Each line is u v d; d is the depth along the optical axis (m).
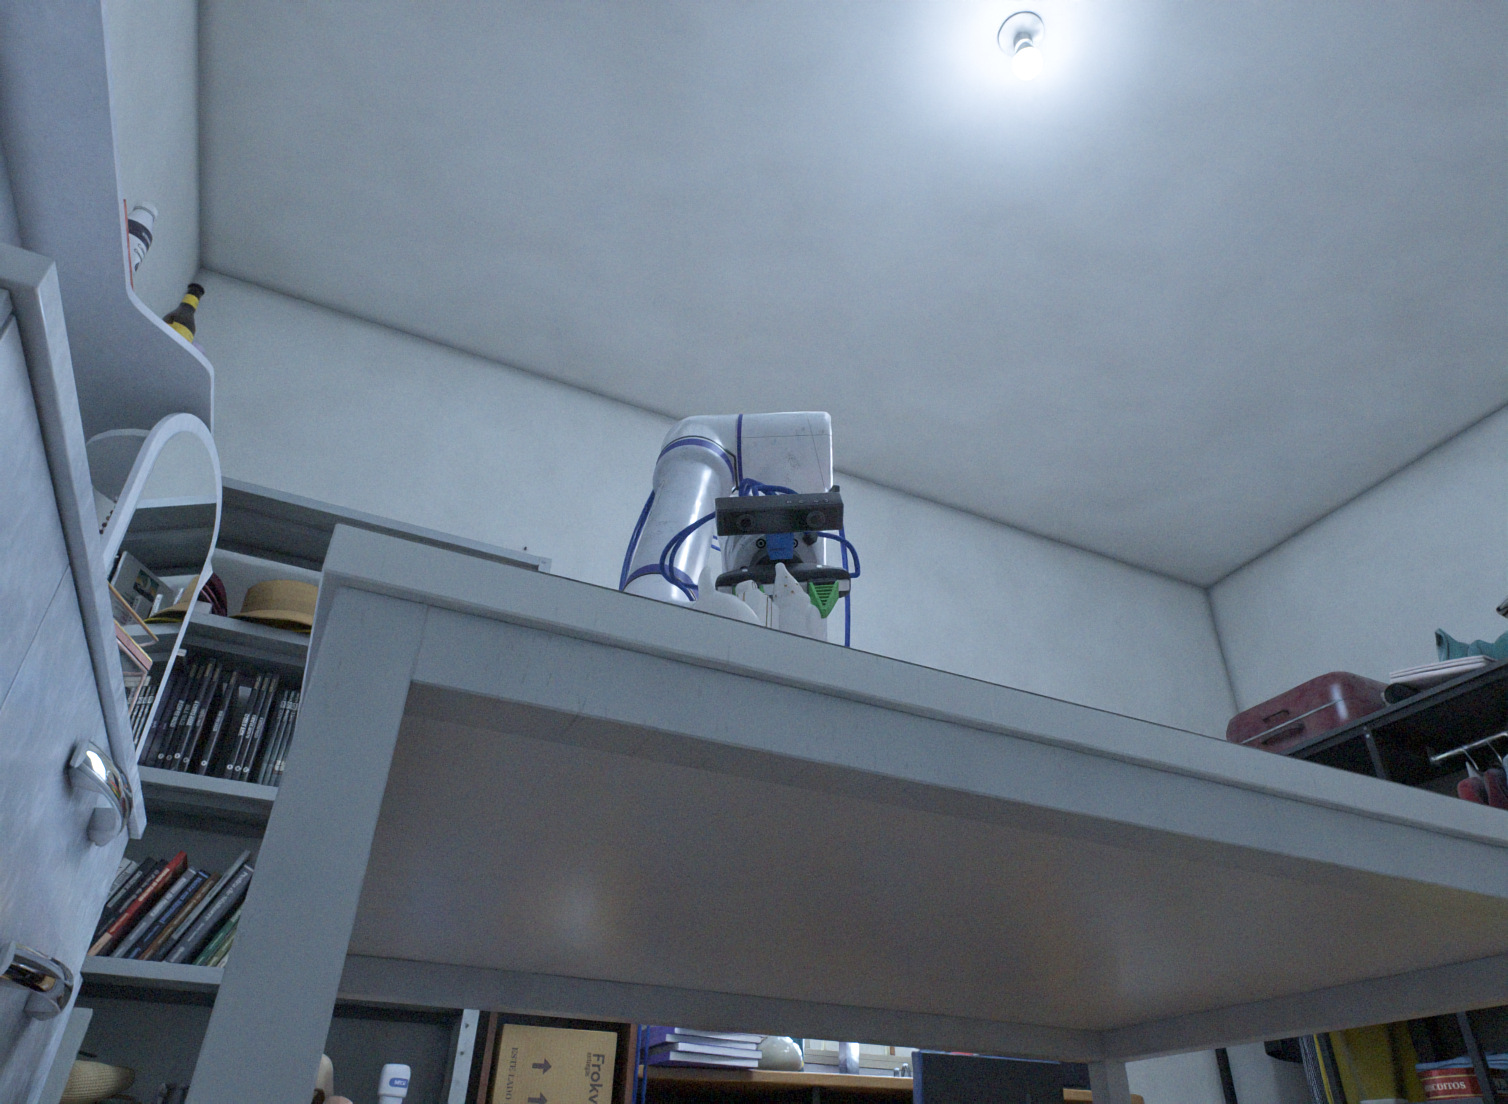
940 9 2.279
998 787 0.690
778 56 2.378
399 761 0.780
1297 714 3.243
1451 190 2.657
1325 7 2.262
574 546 3.038
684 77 2.426
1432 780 3.243
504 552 2.530
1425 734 3.007
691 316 3.074
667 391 3.358
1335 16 2.278
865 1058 2.646
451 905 1.152
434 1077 2.161
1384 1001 1.393
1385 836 0.846
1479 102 2.447
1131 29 2.310
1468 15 2.271
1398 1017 1.391
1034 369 3.243
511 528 2.972
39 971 0.874
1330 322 3.053
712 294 2.999
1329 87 2.421
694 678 0.627
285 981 0.454
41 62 1.344
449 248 2.871
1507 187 2.646
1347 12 2.270
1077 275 2.916
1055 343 3.145
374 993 1.375
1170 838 0.753
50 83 1.369
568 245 2.855
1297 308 3.008
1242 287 2.944
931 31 2.322
